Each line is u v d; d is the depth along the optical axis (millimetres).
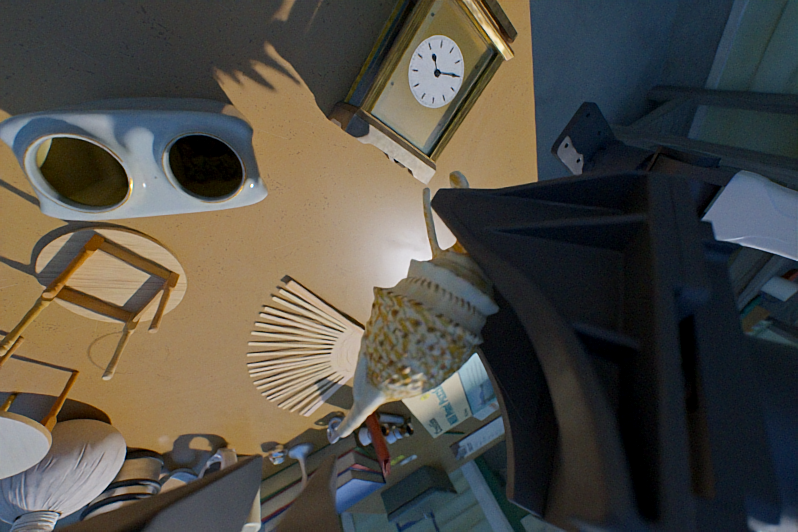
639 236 77
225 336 307
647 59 1244
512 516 2193
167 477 384
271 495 503
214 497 80
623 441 54
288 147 227
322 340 359
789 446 59
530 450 114
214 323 292
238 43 179
